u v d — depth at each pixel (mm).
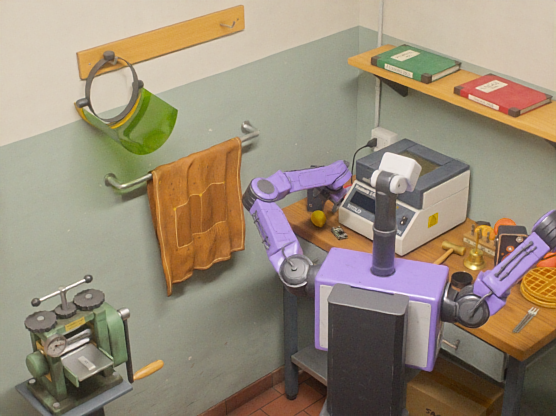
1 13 2551
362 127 3709
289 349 3764
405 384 3610
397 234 3176
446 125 3370
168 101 3049
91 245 3053
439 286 2496
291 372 3819
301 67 3403
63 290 2614
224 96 3204
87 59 2765
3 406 3052
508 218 3270
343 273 2555
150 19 2885
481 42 3124
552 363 3381
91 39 2771
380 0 3379
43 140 2787
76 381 2615
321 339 2632
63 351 2609
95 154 2932
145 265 3245
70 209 2944
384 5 3396
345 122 3679
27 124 2731
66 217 2945
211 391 3730
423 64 3188
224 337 3663
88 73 2784
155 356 3443
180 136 3138
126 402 3429
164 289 3348
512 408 2911
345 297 2429
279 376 3975
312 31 3374
